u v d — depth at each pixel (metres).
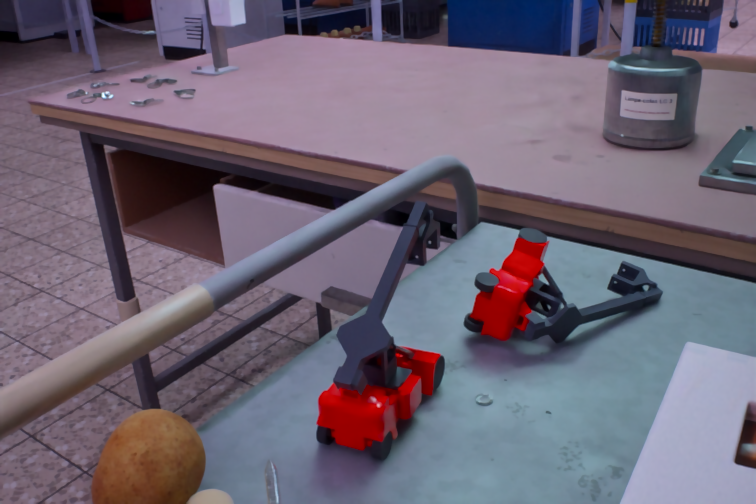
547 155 0.980
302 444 0.524
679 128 0.968
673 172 0.901
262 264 0.575
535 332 0.596
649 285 0.680
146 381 1.728
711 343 0.613
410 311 0.686
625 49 3.749
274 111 1.257
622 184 0.872
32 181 3.872
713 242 0.755
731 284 0.702
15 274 2.858
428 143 1.052
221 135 1.143
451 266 0.765
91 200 3.564
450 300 0.701
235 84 1.466
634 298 0.657
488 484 0.479
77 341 2.383
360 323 0.509
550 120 1.130
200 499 0.440
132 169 1.451
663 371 0.581
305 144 1.075
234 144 1.135
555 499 0.464
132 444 0.429
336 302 1.106
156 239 1.417
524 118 1.146
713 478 0.295
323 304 1.126
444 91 1.329
